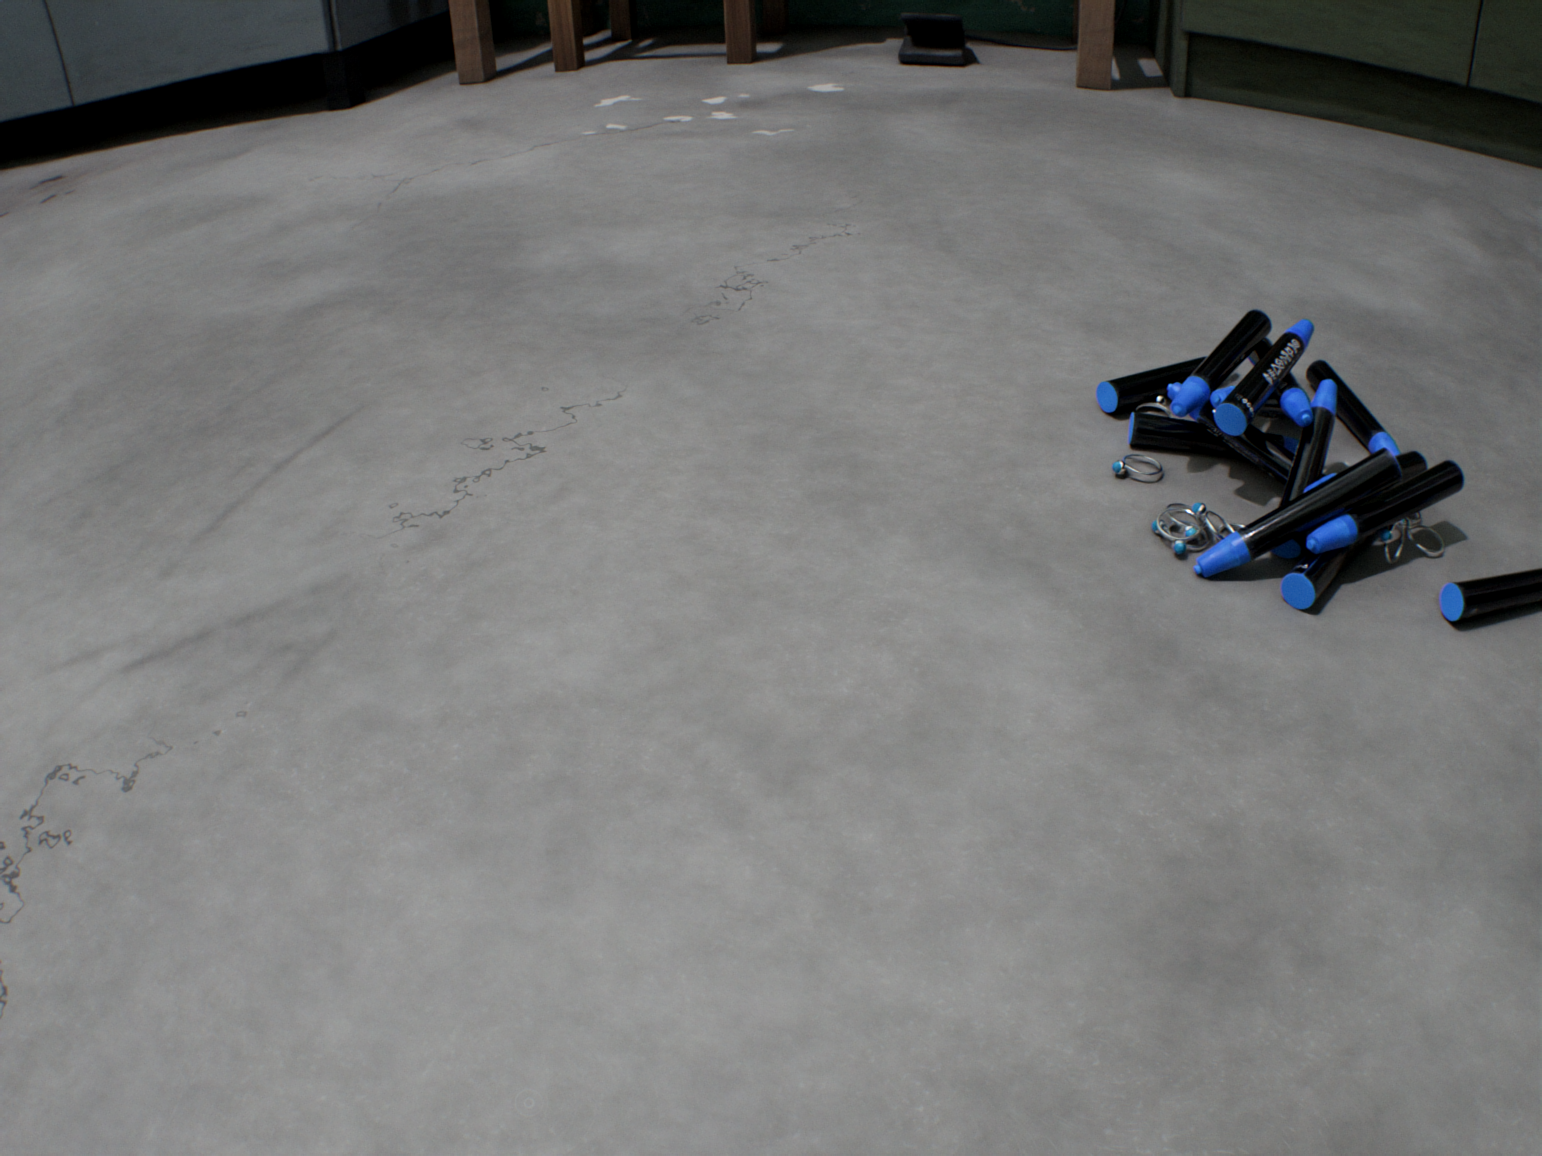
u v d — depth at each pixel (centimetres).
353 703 37.8
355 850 32.3
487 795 34.3
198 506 49.2
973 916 30.1
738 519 46.4
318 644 40.5
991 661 38.8
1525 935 27.0
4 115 134.9
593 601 42.2
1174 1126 24.1
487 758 35.6
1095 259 70.2
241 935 29.3
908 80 118.2
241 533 47.1
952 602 41.5
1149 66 131.7
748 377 56.9
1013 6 147.8
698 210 79.8
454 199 86.9
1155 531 44.5
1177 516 45.7
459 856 32.2
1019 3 147.3
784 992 28.3
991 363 57.6
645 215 79.5
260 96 152.3
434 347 62.1
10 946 27.8
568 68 132.5
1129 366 57.2
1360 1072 24.4
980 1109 25.1
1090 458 49.6
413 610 42.1
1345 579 41.8
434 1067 26.1
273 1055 26.0
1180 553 43.0
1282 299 65.4
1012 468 49.1
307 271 75.5
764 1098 25.6
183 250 84.9
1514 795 31.6
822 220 76.9
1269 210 80.8
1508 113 103.4
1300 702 36.2
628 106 111.6
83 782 34.1
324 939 29.4
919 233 74.3
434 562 44.6
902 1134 24.6
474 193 87.8
